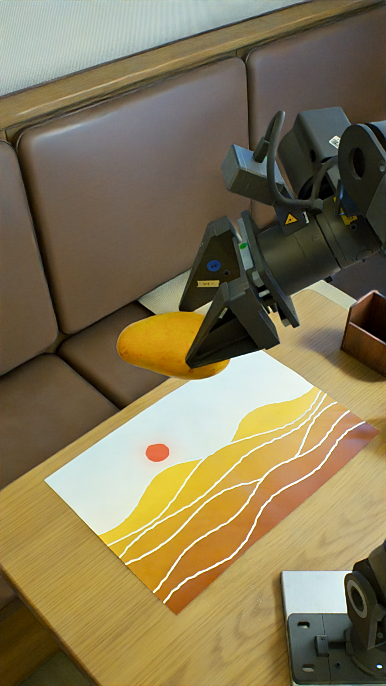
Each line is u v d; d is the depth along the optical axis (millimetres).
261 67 1526
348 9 1701
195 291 675
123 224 1418
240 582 805
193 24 1473
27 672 1394
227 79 1467
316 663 715
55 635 757
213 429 971
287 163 617
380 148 482
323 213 577
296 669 710
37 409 1371
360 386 1042
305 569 819
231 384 1040
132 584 801
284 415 994
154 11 1382
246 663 736
